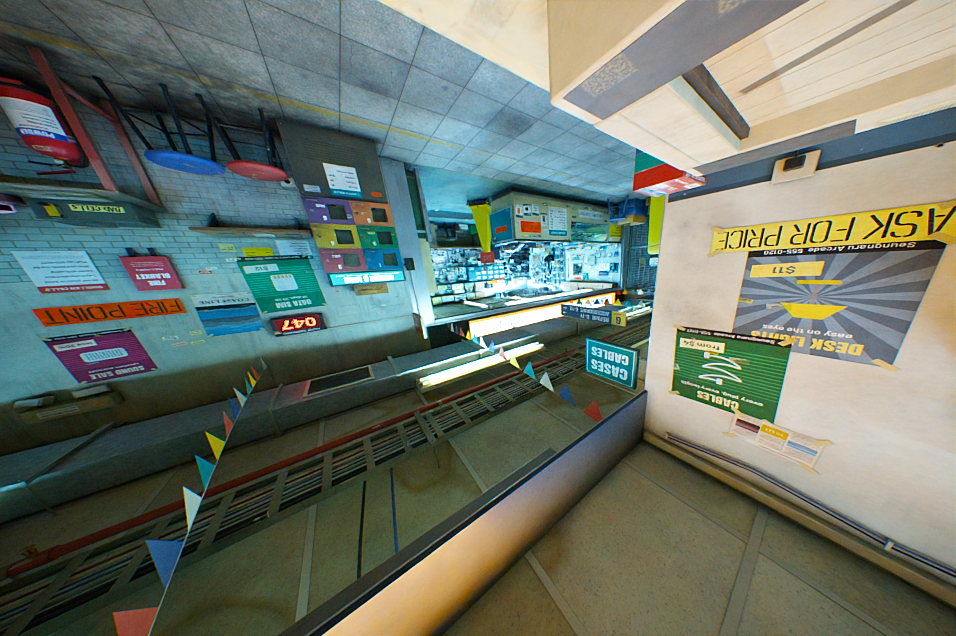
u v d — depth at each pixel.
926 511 0.593
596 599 0.649
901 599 0.619
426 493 0.982
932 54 0.222
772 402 0.772
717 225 0.773
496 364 1.950
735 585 0.660
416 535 0.829
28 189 1.051
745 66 0.226
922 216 0.505
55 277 1.325
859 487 0.671
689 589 0.659
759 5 0.141
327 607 0.469
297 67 1.158
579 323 2.932
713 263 0.806
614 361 1.266
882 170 0.529
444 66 1.197
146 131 1.404
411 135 1.795
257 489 0.916
